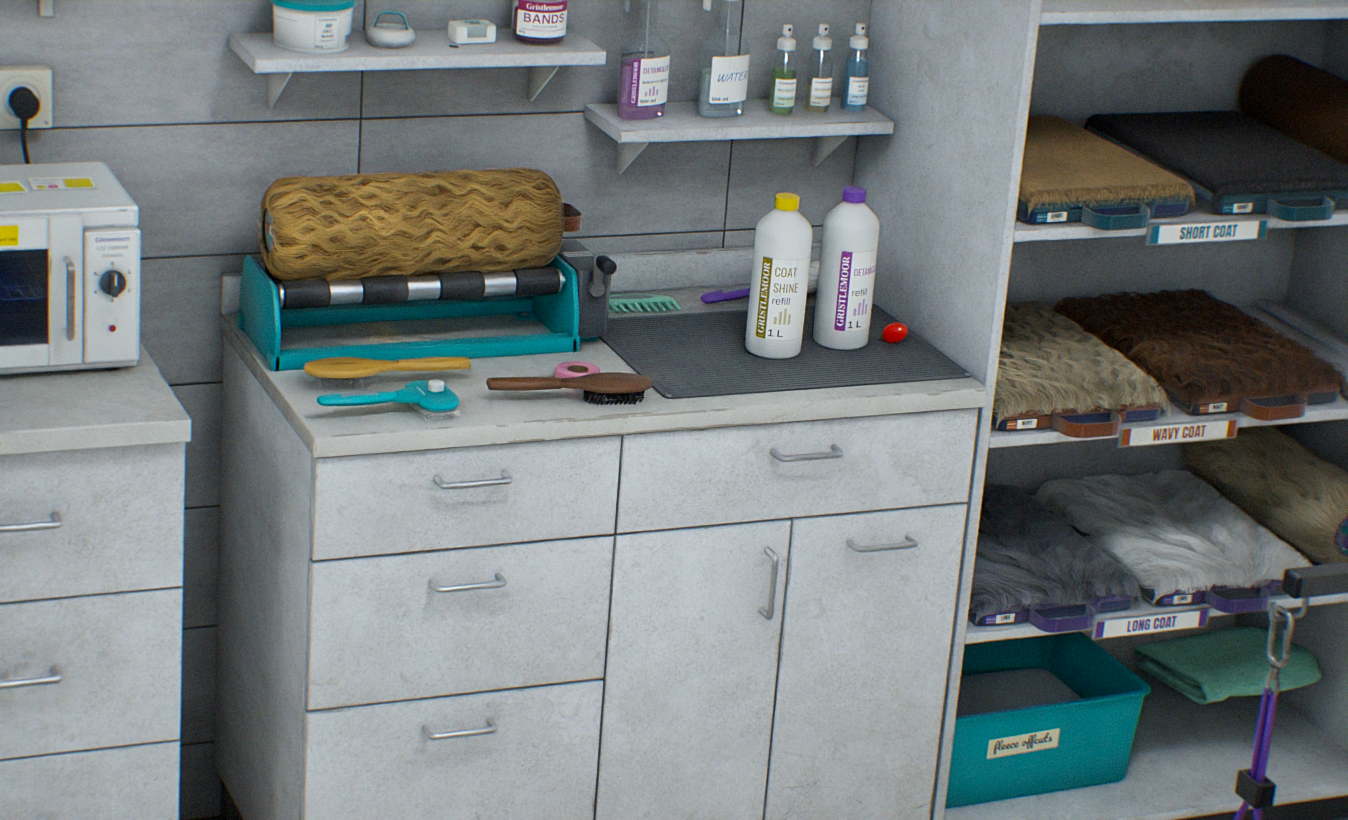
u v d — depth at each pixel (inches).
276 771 162.79
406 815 160.40
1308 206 170.56
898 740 171.55
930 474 165.70
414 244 160.14
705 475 160.00
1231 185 168.18
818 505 163.54
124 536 149.68
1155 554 179.22
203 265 166.04
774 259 163.91
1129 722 183.91
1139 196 165.99
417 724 158.61
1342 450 190.85
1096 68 183.62
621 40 171.01
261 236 166.76
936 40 168.62
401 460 152.56
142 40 160.06
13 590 148.40
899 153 173.98
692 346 167.29
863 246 166.34
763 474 161.42
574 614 159.95
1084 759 183.63
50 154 160.35
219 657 174.16
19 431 144.46
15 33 157.26
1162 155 173.34
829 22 175.81
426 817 160.95
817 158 177.65
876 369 165.88
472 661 158.53
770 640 165.54
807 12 175.00
